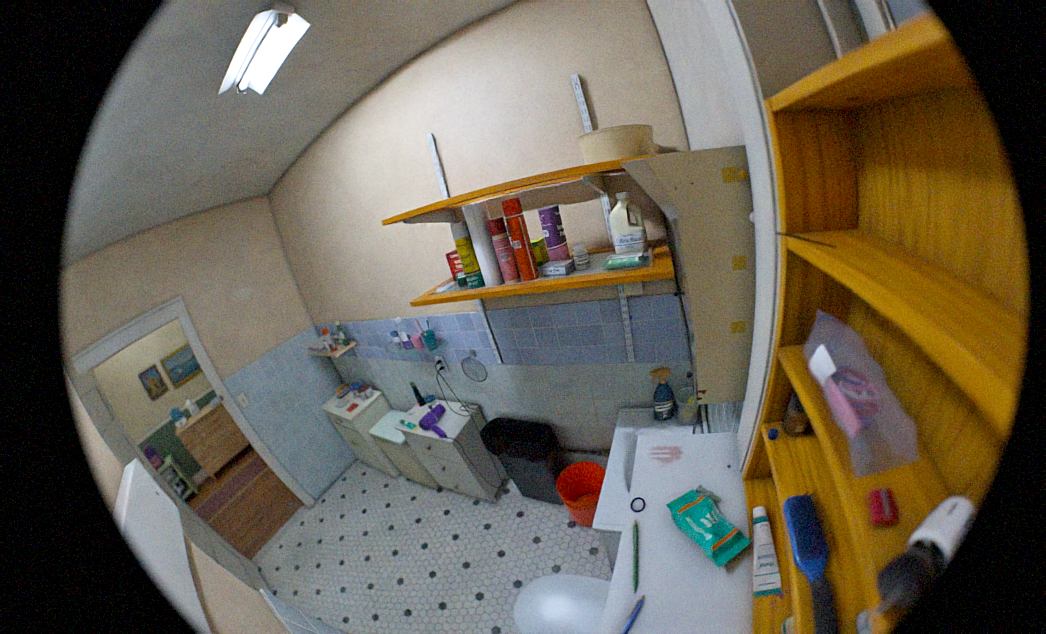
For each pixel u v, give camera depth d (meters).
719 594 0.250
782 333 0.303
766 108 0.223
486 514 1.681
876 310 0.196
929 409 0.102
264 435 1.572
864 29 0.115
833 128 0.190
